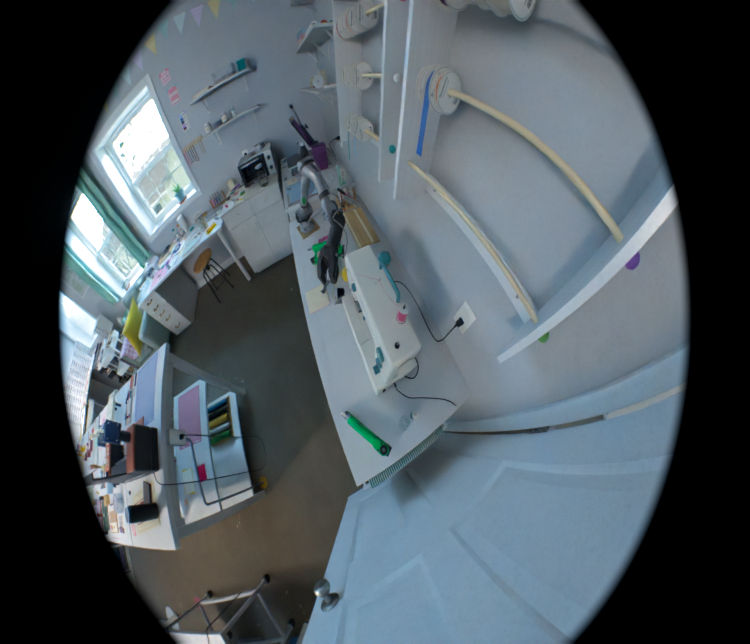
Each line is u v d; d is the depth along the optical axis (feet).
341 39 1.327
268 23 1.603
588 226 0.467
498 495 0.975
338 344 2.478
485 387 1.880
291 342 5.019
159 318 3.547
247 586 1.870
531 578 0.275
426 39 0.641
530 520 0.554
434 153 1.486
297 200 3.535
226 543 2.304
